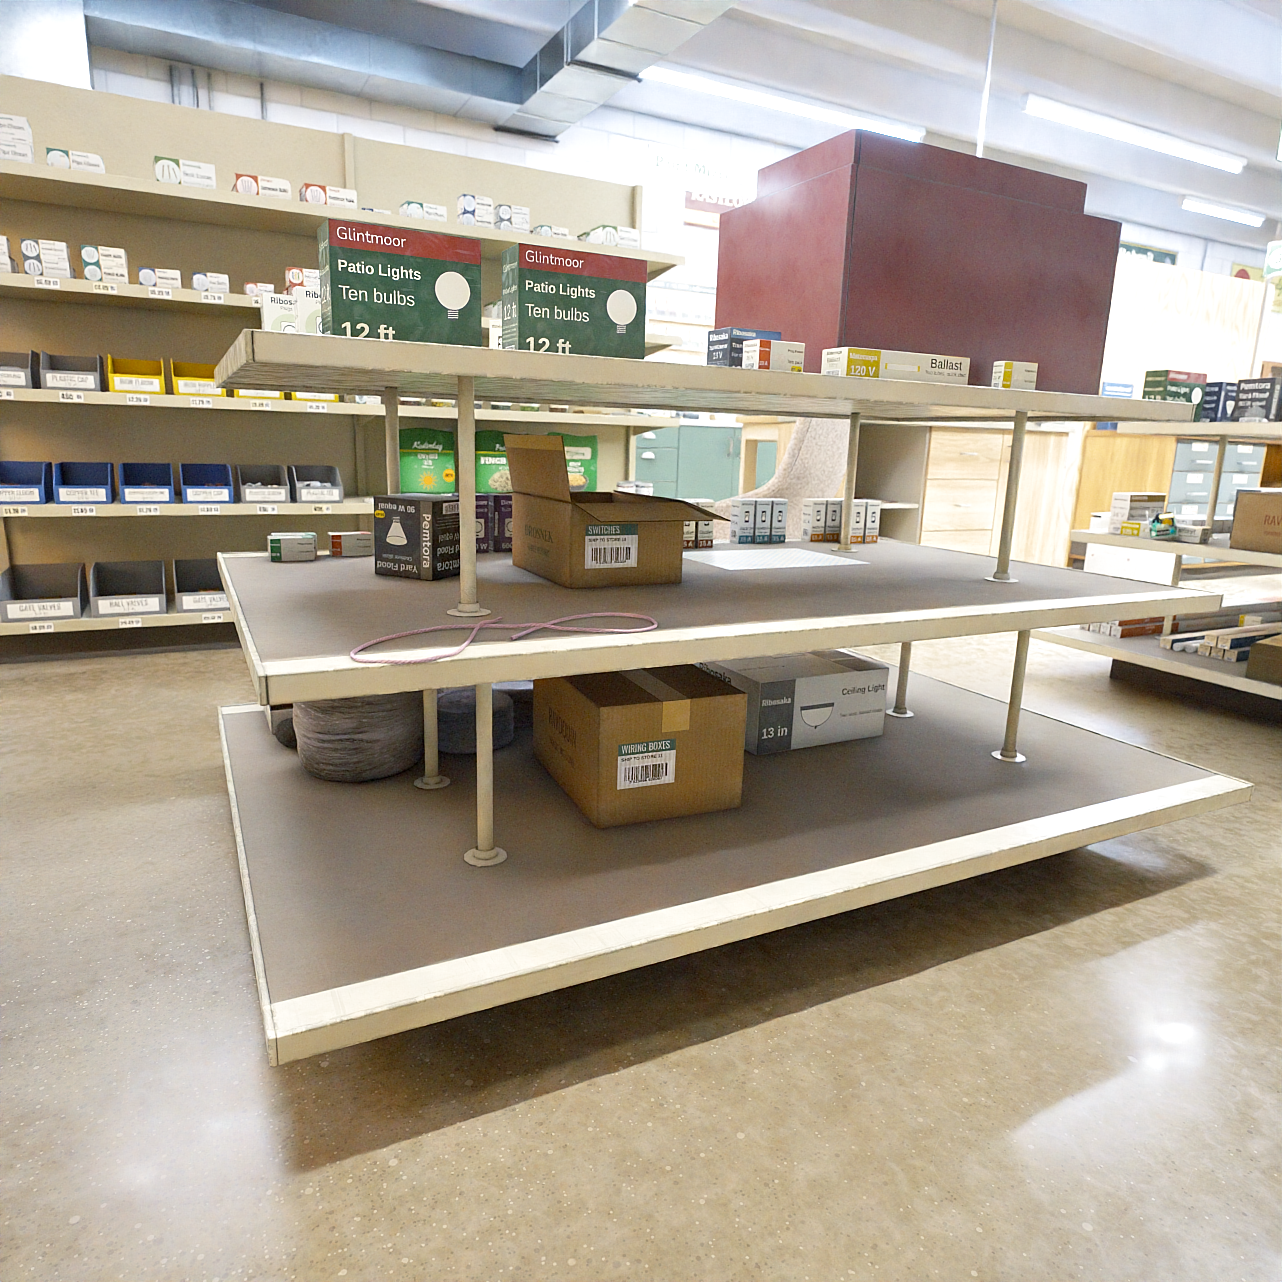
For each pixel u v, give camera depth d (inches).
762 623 49.92
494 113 218.82
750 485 204.01
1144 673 115.98
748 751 69.78
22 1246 32.47
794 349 50.11
